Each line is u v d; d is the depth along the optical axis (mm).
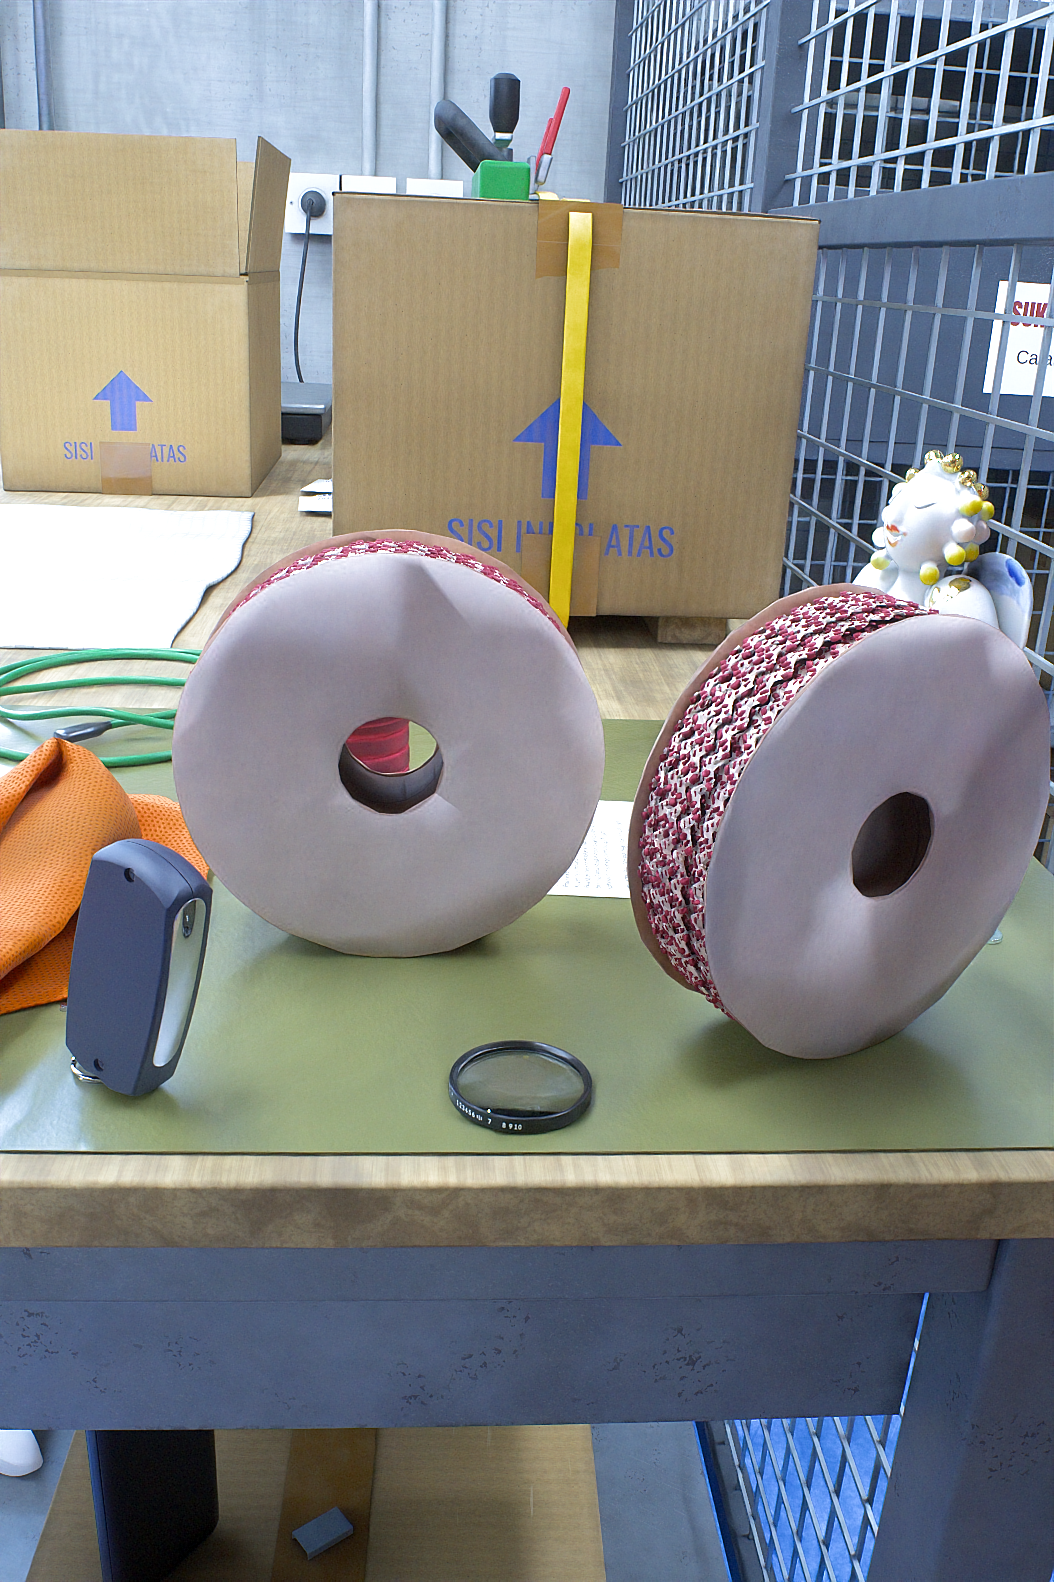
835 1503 891
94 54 1942
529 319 778
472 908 460
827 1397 512
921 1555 491
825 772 371
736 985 382
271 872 449
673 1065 410
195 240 1222
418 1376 494
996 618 487
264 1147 362
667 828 378
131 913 355
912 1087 404
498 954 470
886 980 418
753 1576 1087
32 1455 1002
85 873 451
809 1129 382
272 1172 354
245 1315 478
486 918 461
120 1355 481
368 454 801
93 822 473
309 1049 408
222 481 1306
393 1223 357
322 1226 356
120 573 974
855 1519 1247
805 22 1043
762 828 366
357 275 763
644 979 459
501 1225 360
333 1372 490
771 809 365
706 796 370
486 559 455
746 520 831
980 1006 452
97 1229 352
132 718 649
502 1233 361
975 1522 474
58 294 1233
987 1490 468
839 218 900
